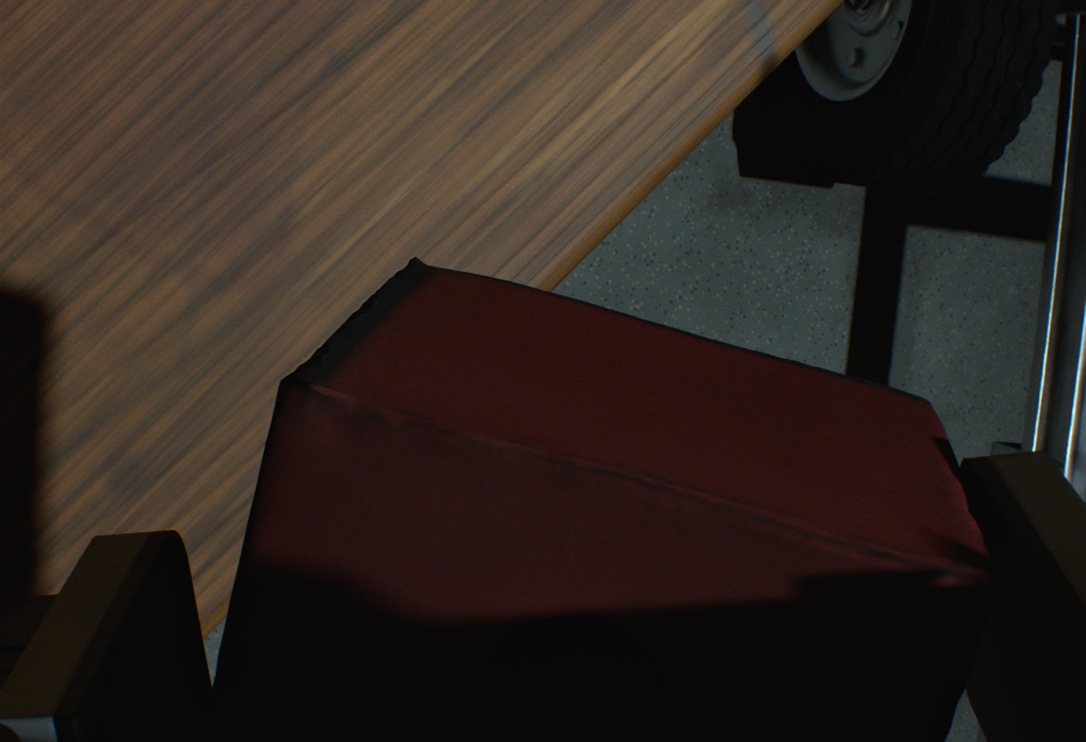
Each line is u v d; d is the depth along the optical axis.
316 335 0.275
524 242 0.286
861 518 0.124
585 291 1.227
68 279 0.260
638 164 0.292
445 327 0.147
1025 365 1.375
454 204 0.281
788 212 1.278
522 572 0.123
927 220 1.324
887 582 0.119
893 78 1.073
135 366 0.265
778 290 1.283
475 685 0.126
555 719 0.136
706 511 0.120
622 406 0.137
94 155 0.259
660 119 0.293
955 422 1.355
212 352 0.270
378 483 0.122
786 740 0.123
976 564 0.121
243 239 0.269
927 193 1.155
